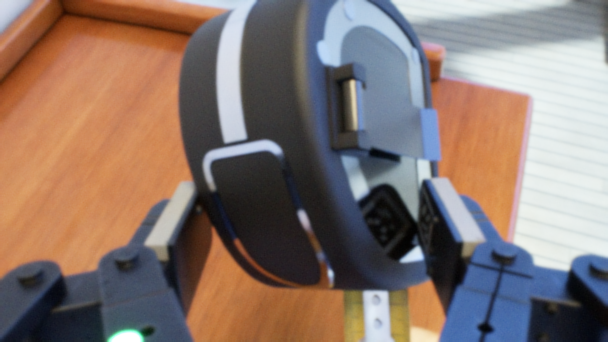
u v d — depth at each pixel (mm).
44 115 479
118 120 464
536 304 91
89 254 384
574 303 88
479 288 86
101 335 95
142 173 424
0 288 88
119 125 460
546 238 1287
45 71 518
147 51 517
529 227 1310
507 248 95
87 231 396
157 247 105
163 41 523
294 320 338
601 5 1791
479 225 117
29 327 83
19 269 91
